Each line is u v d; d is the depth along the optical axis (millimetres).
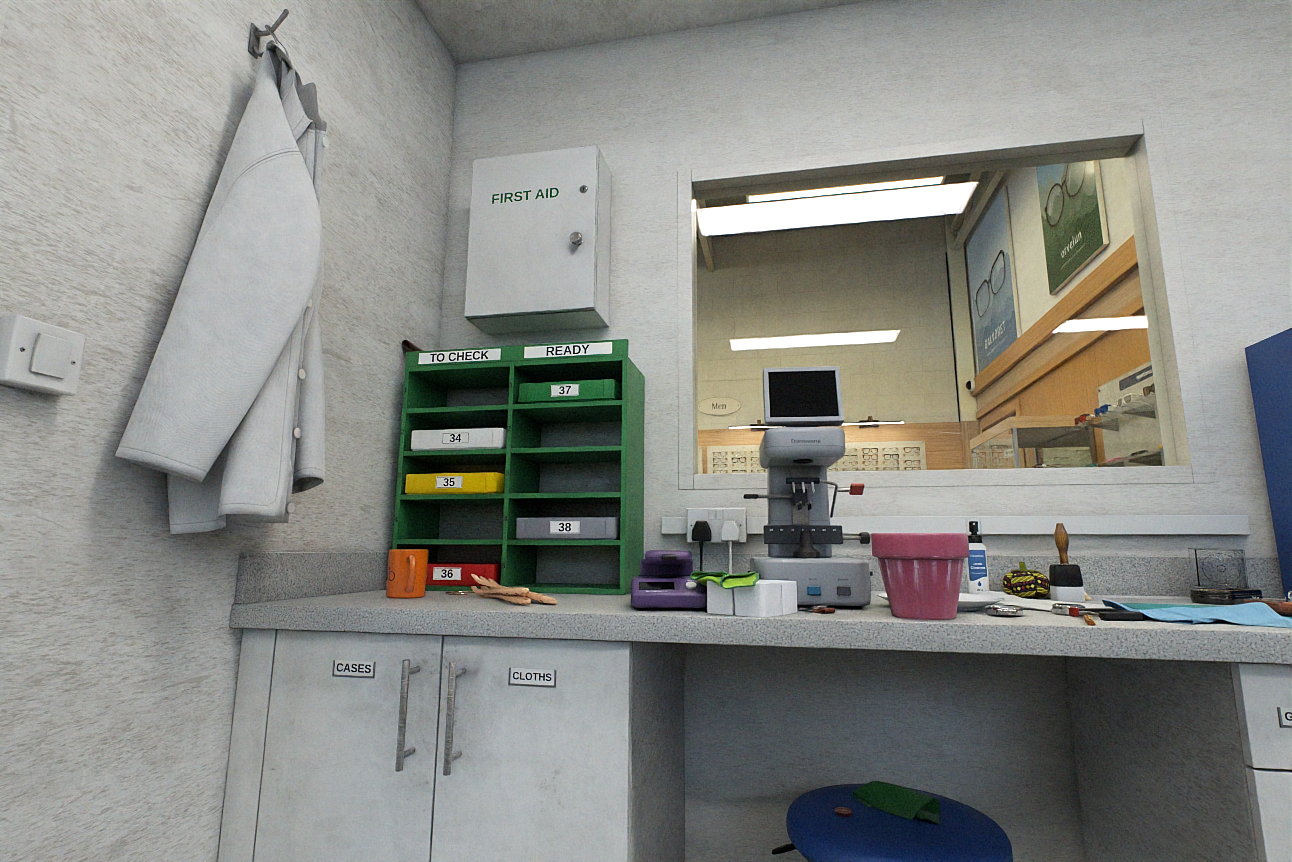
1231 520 1420
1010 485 1543
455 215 1983
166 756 1039
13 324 821
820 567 1138
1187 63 1630
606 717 1034
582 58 1989
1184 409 1496
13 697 837
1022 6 1740
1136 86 1645
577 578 1679
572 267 1705
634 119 1917
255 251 1073
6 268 844
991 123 1702
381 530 1612
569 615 1043
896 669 1524
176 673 1061
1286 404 1351
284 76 1198
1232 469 1458
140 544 1008
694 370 1782
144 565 1013
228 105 1197
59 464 898
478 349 1630
